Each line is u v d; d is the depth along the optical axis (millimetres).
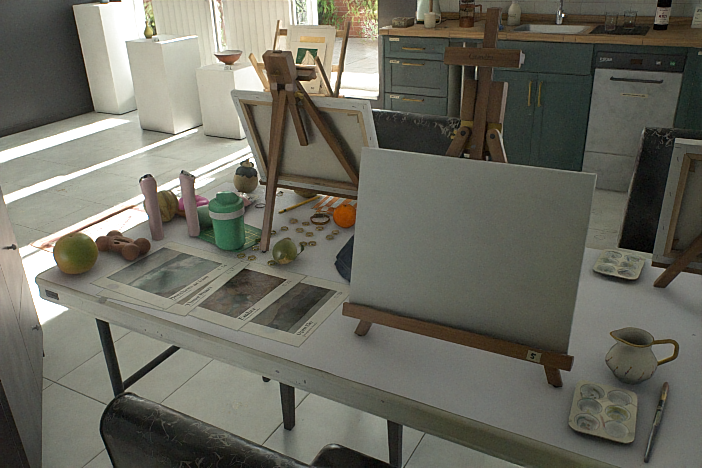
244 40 5458
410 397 1059
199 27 5660
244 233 1588
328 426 2064
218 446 668
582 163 3864
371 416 2100
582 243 991
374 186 1138
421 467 1890
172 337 1313
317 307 1331
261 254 1569
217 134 5201
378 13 4744
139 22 6138
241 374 2329
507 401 1044
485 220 1055
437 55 4024
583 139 3783
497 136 1042
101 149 5024
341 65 4504
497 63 988
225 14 5454
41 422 1969
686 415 999
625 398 1030
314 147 1694
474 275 1079
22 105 5575
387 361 1150
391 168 1117
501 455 998
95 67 5922
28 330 2108
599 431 955
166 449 686
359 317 1175
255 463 644
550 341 1038
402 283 1143
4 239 2028
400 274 1142
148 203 1615
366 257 1168
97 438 2049
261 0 5217
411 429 2038
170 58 5118
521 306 1051
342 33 4532
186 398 2216
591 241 3235
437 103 4153
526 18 4220
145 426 706
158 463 698
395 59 4177
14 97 5497
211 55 5728
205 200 1825
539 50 3707
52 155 4920
